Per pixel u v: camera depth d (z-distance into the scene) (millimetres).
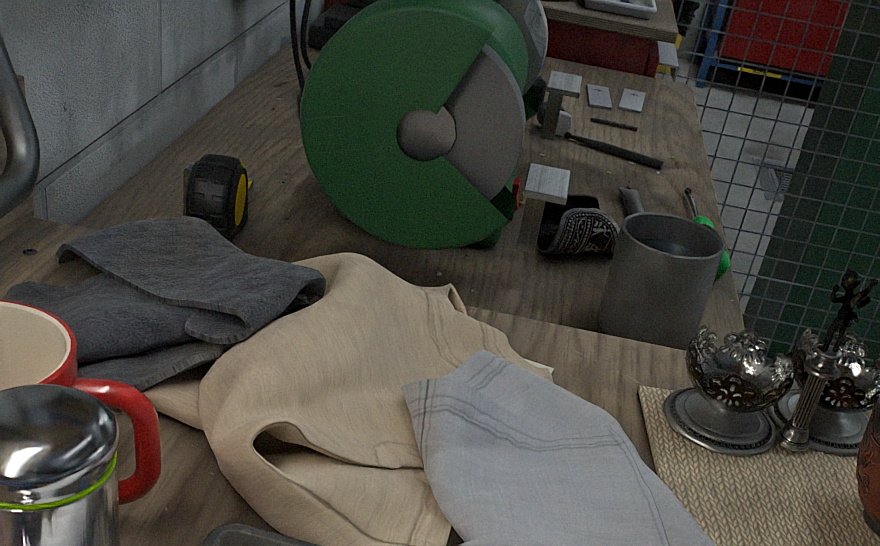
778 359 606
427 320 629
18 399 339
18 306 436
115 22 818
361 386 549
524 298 829
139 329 564
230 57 1123
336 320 565
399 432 536
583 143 1172
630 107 1316
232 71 1140
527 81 1013
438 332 629
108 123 845
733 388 613
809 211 2311
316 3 1454
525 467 536
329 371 529
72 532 337
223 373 534
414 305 631
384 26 712
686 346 790
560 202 758
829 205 2213
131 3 841
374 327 582
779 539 527
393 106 741
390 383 571
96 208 845
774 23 2071
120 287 611
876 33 2088
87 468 328
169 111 975
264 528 481
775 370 607
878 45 2058
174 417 531
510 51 837
